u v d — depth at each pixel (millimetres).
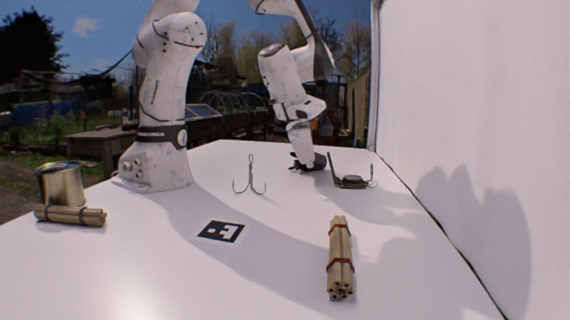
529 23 142
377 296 229
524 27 152
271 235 361
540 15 122
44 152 4326
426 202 457
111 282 217
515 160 194
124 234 321
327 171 728
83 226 321
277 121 11087
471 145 293
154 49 432
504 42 197
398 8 660
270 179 634
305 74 621
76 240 279
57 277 196
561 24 98
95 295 191
